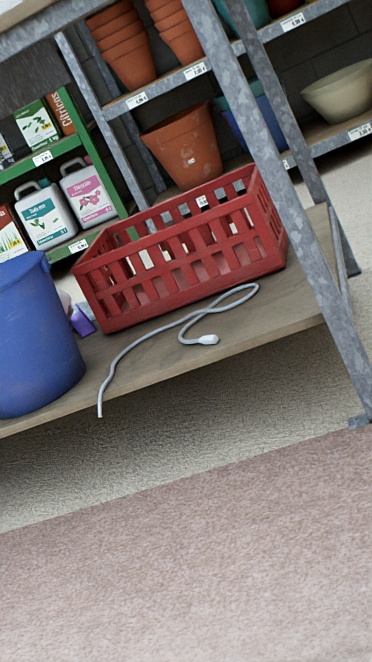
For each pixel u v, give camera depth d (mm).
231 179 1965
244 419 1696
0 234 3717
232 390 1846
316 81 3368
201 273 1947
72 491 1787
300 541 1252
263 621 1136
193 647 1158
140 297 2017
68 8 1327
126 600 1337
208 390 1909
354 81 3108
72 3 1322
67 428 2123
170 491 1582
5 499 1918
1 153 3634
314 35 3401
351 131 3045
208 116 3346
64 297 2103
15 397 1693
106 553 1495
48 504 1787
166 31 3162
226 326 1599
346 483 1326
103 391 1610
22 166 3524
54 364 1686
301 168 2028
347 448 1414
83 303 2282
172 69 3485
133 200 3789
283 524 1312
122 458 1812
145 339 1764
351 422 1474
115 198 3469
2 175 3563
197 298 1802
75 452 1964
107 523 1590
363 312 1873
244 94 1303
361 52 3375
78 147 3847
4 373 1672
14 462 2092
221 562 1303
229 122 3261
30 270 1641
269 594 1179
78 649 1283
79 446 1984
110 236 2111
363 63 3264
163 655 1174
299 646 1060
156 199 3655
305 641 1063
